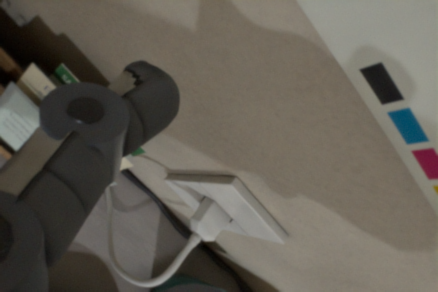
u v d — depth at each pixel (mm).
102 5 224
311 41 149
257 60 178
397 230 213
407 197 186
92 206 76
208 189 325
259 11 154
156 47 223
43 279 64
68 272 435
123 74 94
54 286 425
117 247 468
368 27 123
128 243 476
